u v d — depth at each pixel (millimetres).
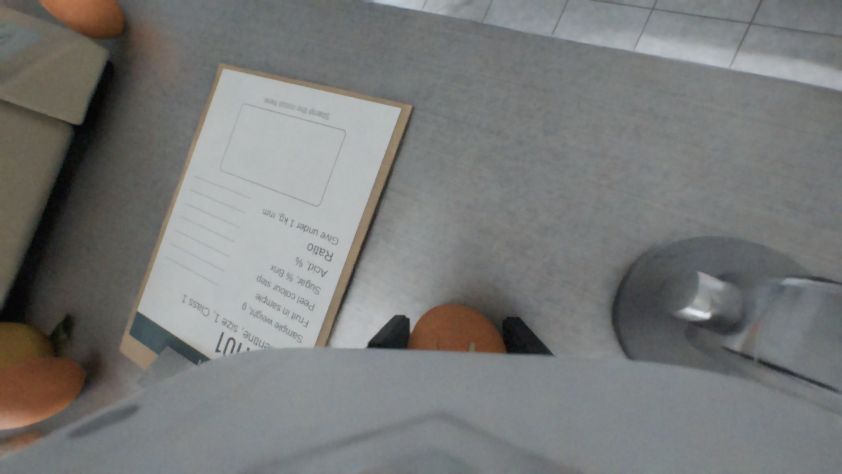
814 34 786
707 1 863
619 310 107
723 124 108
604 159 118
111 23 204
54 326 208
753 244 98
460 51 140
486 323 100
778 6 814
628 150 116
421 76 144
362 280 143
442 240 134
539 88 128
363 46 155
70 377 178
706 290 72
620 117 118
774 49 808
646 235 112
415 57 146
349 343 142
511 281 124
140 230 192
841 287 59
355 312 143
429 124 141
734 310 70
